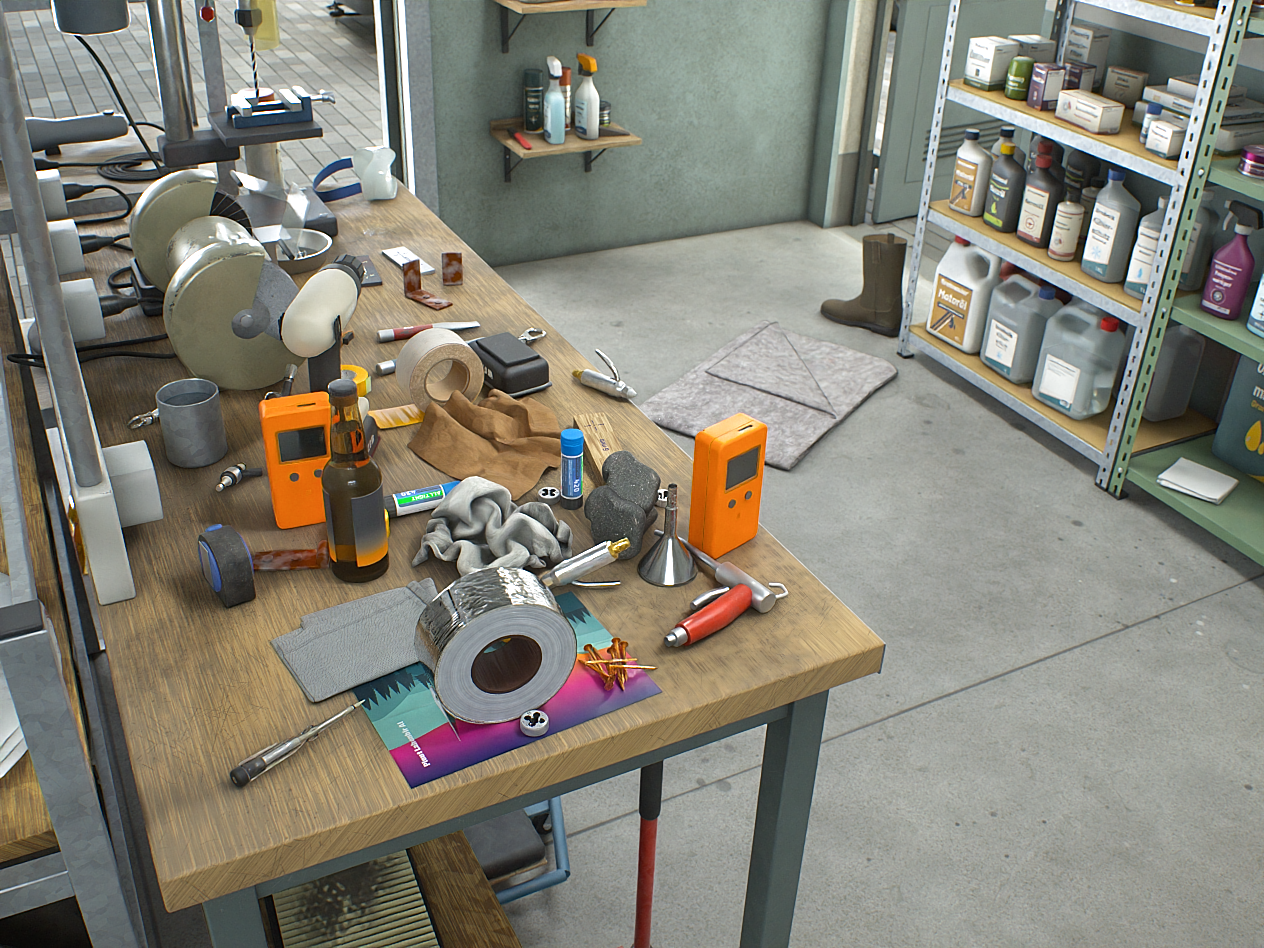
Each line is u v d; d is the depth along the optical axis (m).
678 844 2.143
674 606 1.258
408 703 1.120
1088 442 3.225
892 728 2.412
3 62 0.967
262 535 1.342
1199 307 2.882
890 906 2.040
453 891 1.493
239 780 1.015
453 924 1.451
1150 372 2.980
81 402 1.135
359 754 1.063
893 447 3.366
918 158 4.837
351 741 1.076
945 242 4.759
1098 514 3.107
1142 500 3.172
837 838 2.165
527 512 1.335
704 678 1.164
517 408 1.520
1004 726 2.425
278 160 2.229
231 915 1.028
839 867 2.109
